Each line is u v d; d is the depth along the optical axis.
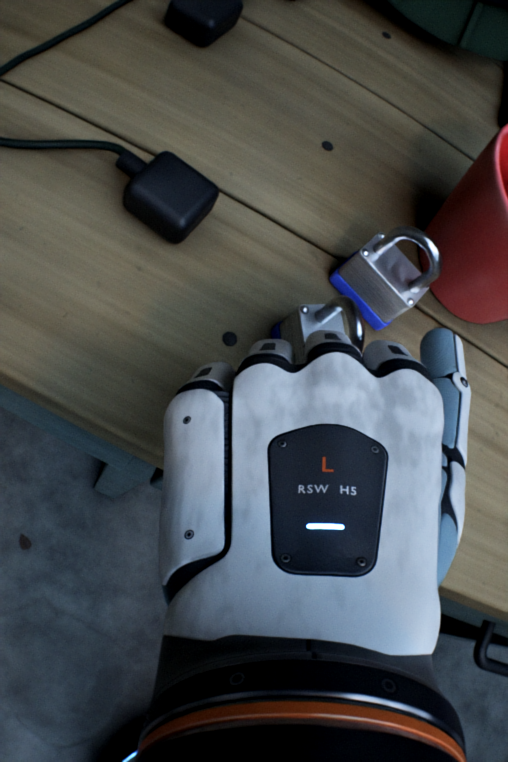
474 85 0.421
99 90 0.299
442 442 0.167
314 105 0.350
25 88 0.284
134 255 0.282
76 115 0.292
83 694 0.954
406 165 0.364
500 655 1.281
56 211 0.273
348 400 0.149
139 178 0.267
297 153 0.334
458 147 0.390
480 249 0.279
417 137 0.376
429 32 0.380
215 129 0.318
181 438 0.145
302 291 0.310
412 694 0.079
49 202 0.272
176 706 0.081
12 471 1.019
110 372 0.263
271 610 0.109
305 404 0.149
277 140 0.331
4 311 0.252
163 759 0.071
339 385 0.151
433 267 0.266
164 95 0.312
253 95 0.335
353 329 0.234
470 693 1.227
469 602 0.318
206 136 0.315
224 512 0.130
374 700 0.076
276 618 0.108
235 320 0.292
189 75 0.323
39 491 1.029
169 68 0.319
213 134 0.317
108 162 0.289
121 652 1.002
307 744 0.067
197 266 0.292
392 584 0.113
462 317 0.339
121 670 0.992
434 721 0.078
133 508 1.084
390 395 0.151
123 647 1.006
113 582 1.034
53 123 0.284
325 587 0.112
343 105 0.359
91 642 0.988
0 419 1.035
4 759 0.862
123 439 0.263
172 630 0.110
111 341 0.267
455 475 0.152
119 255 0.279
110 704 0.966
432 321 0.336
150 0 0.330
